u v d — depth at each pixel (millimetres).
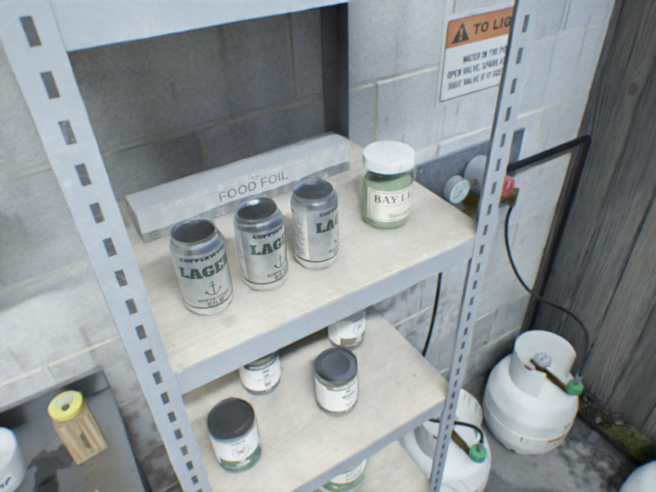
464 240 785
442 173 1359
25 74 365
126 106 854
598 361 1986
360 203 878
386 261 750
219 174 853
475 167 1350
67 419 914
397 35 1070
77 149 410
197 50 868
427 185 1351
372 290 721
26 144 803
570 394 1668
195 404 1049
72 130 401
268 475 922
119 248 475
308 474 921
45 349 1009
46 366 1034
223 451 887
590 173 1733
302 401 1046
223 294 657
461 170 1395
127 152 895
